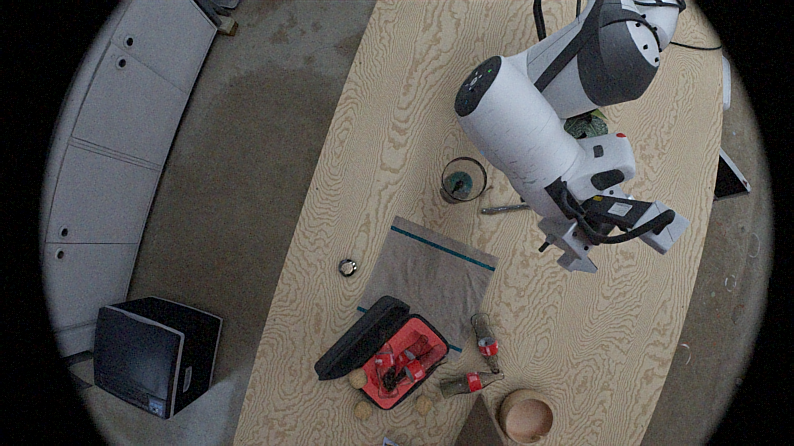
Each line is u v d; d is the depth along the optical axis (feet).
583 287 2.945
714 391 5.830
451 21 3.036
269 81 6.052
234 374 5.851
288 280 2.946
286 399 2.906
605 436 2.892
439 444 2.892
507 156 1.076
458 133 2.995
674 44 3.037
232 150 6.003
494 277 2.948
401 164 2.984
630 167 0.993
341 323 2.932
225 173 5.987
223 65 6.066
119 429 5.791
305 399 2.906
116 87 4.075
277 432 2.894
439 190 2.976
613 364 2.918
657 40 0.902
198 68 5.682
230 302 5.900
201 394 5.469
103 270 4.876
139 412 5.812
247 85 6.049
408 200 2.973
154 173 5.492
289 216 5.958
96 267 4.705
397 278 2.945
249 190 5.975
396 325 2.788
